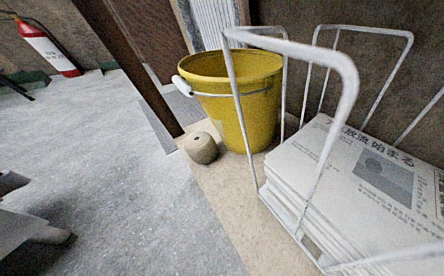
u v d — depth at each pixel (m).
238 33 0.092
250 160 0.221
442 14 0.215
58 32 1.151
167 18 1.013
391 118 0.332
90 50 1.303
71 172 0.551
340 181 0.193
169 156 0.632
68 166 0.570
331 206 0.168
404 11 0.241
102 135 0.710
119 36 0.270
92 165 0.579
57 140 0.671
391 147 0.249
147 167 0.584
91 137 0.696
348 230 0.150
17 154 0.601
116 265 0.363
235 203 0.301
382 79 0.309
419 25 0.236
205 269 0.365
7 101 0.895
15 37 1.040
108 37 0.261
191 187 0.529
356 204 0.171
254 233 0.262
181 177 0.558
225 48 0.113
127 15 0.878
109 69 1.366
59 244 0.374
